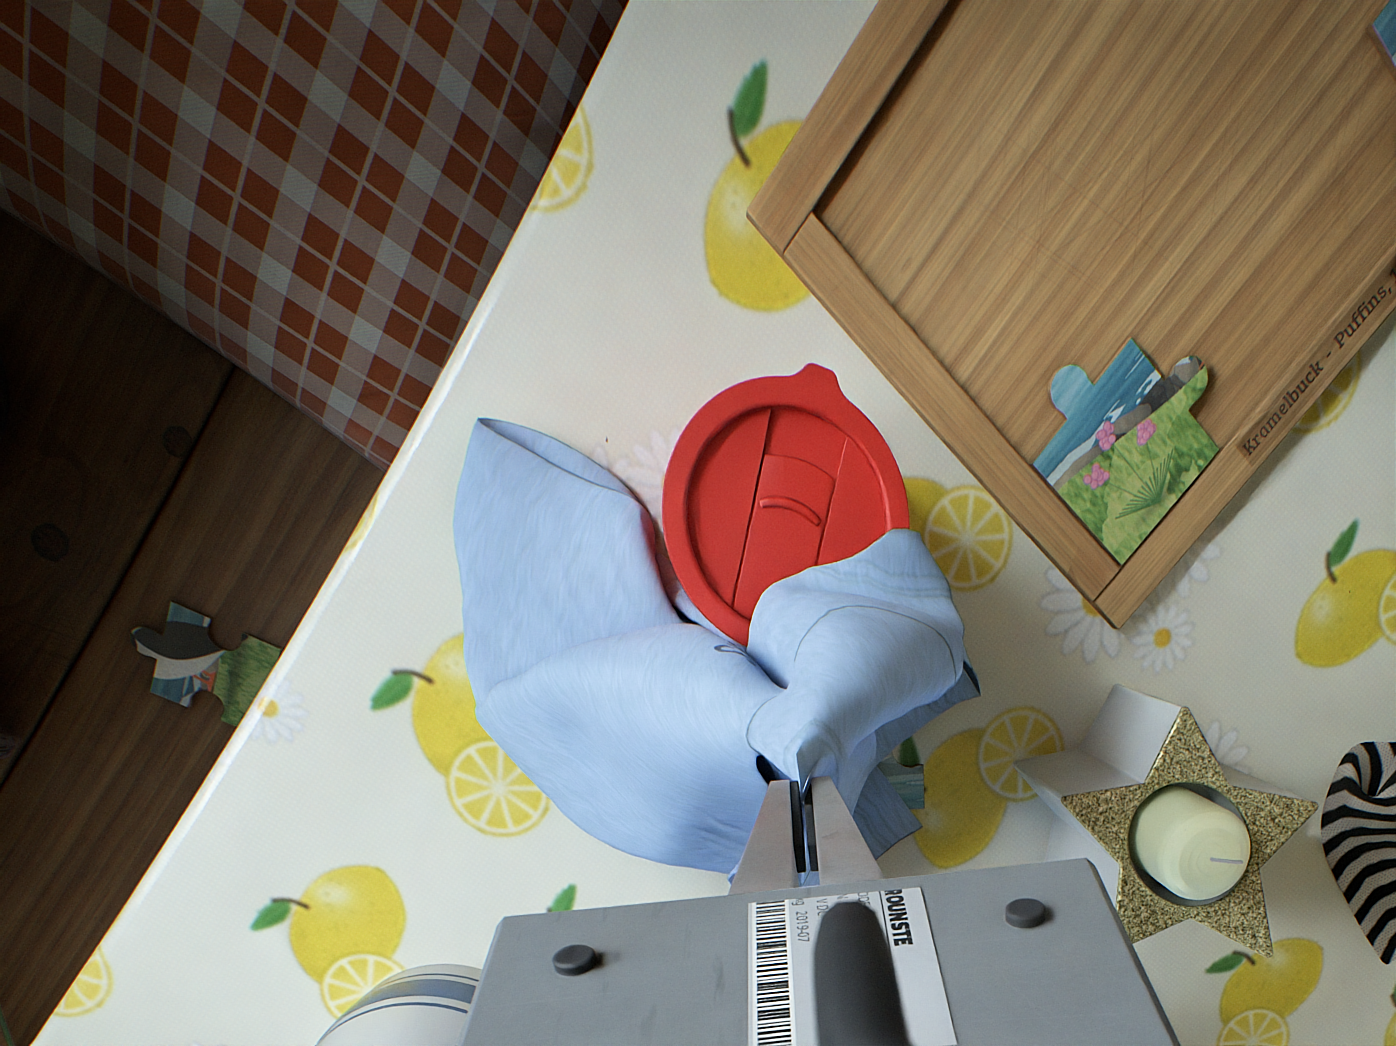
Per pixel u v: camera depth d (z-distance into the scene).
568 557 0.491
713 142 0.470
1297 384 0.524
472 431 0.483
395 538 0.503
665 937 0.175
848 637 0.324
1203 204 0.499
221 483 0.755
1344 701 0.591
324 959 0.565
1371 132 0.500
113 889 0.835
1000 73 0.473
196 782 0.816
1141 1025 0.151
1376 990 0.658
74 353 0.725
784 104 0.470
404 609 0.513
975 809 0.583
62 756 0.800
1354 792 0.588
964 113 0.475
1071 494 0.526
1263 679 0.580
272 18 0.590
